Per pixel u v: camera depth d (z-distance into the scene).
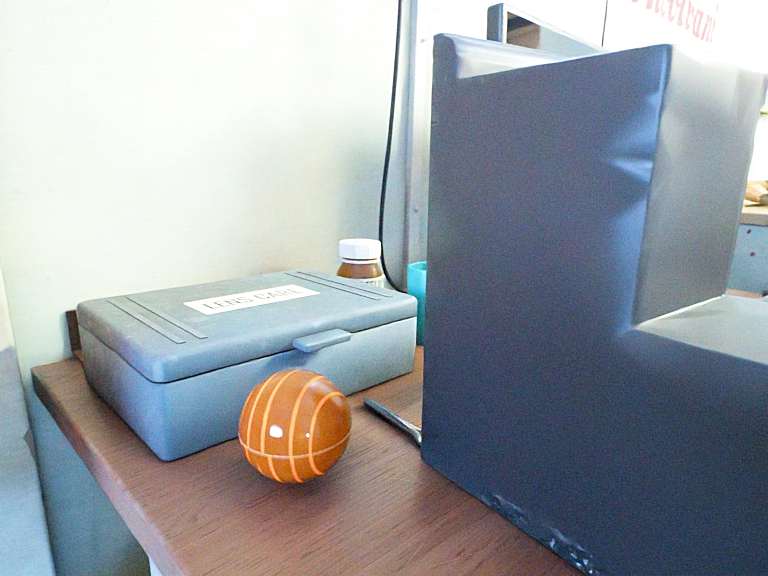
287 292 0.428
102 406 0.369
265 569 0.224
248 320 0.351
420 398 0.393
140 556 0.561
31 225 0.428
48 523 0.487
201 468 0.297
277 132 0.568
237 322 0.346
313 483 0.285
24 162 0.416
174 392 0.292
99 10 0.429
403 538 0.245
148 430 0.307
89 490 0.507
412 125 0.697
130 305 0.381
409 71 0.685
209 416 0.311
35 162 0.421
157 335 0.317
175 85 0.483
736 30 1.596
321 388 0.272
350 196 0.660
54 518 0.490
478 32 0.764
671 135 0.176
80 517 0.507
